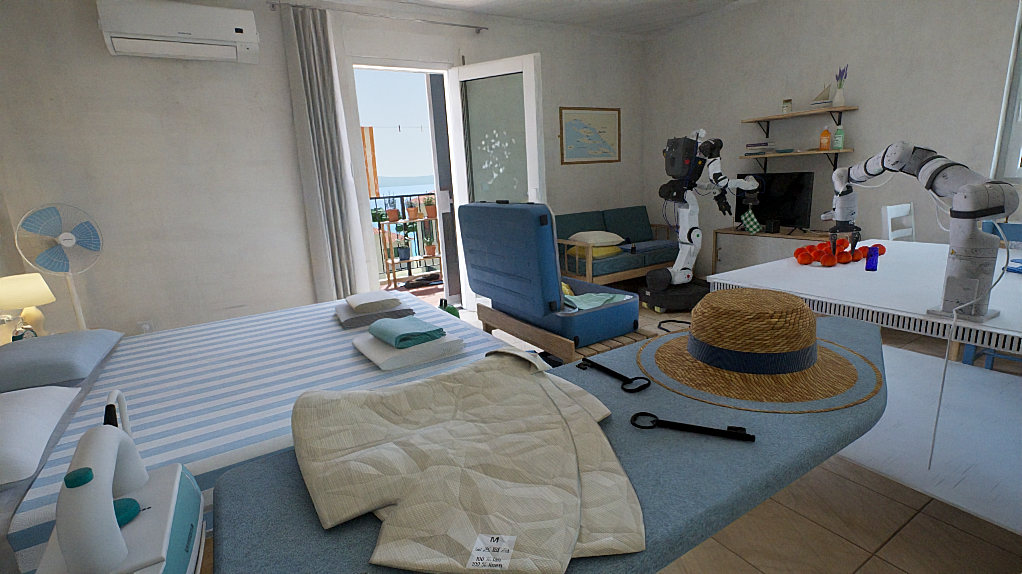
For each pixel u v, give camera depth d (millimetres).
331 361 1906
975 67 2959
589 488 486
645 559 405
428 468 505
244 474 552
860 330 891
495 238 2041
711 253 4782
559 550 401
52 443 1411
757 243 3984
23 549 1063
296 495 509
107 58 2892
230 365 1927
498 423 598
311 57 3308
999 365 2689
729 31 4248
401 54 3781
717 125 4496
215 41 3003
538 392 678
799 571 1423
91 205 2965
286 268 3606
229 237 3379
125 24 2760
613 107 4989
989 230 2136
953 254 1242
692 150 3821
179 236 3226
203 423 1454
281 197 3509
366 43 3633
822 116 3729
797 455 529
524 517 442
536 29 4371
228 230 3369
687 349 803
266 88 3346
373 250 3947
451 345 1912
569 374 773
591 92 4810
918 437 1659
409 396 657
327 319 2513
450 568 391
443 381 691
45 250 2632
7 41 2665
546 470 510
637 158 5285
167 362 2005
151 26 2821
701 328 748
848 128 3593
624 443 569
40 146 2804
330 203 3558
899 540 1515
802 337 692
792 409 624
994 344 1156
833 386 675
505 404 646
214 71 3176
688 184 3912
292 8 3348
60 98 2814
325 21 3303
